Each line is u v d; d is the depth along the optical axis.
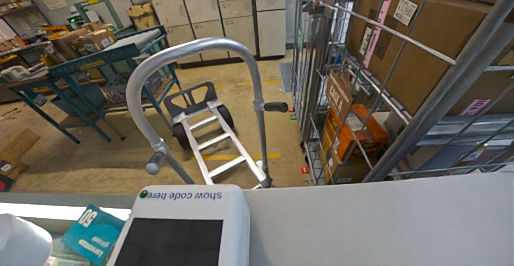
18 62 2.708
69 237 0.184
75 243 0.179
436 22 0.254
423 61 0.289
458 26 0.221
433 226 0.160
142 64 0.349
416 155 0.599
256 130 1.571
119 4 2.352
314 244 0.164
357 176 0.846
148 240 0.114
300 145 1.327
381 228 0.166
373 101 1.115
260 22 2.218
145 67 0.351
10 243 0.131
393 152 0.306
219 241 0.111
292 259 0.157
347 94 0.464
